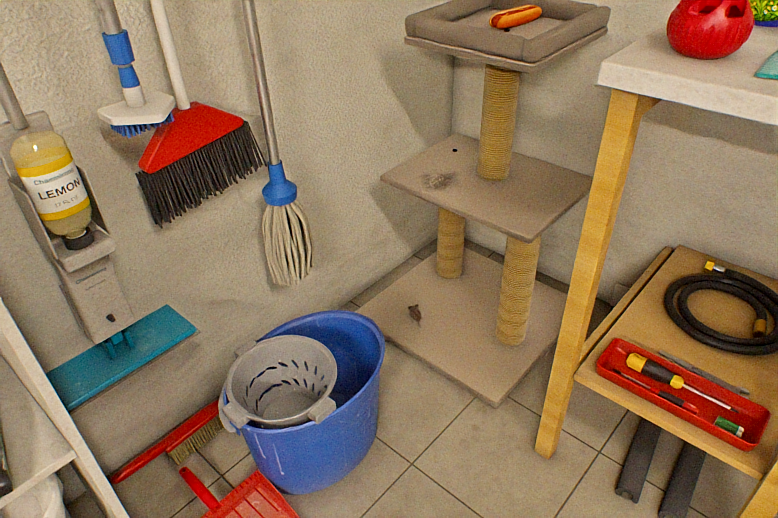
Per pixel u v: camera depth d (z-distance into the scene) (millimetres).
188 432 1310
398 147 1628
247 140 1129
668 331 1215
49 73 887
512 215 1287
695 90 693
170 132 994
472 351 1527
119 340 1049
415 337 1576
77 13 883
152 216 1052
